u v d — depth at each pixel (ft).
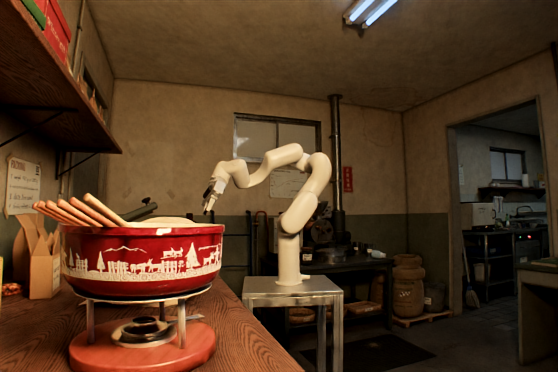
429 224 11.532
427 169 11.753
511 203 15.220
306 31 7.294
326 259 9.053
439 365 6.764
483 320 9.503
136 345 1.305
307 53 8.371
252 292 3.974
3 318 1.737
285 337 8.180
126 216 5.273
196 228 1.293
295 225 4.252
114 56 8.167
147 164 9.654
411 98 11.565
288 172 11.180
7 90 2.572
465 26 6.768
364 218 12.033
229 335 1.691
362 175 12.207
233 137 10.806
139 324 1.406
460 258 10.441
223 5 6.263
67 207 1.048
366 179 12.250
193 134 10.234
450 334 8.573
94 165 8.013
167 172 9.837
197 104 10.376
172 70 9.231
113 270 1.129
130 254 1.144
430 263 11.353
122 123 9.515
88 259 1.136
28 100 2.833
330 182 11.630
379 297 10.784
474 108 9.748
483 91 9.412
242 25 7.023
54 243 2.495
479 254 12.106
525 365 6.441
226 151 10.542
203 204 4.377
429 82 10.041
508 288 12.401
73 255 1.162
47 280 2.216
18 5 1.535
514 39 7.161
